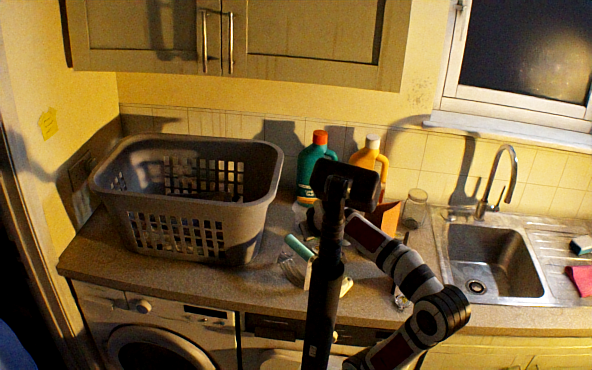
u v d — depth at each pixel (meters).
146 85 1.605
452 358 1.312
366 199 0.612
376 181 0.618
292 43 1.145
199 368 1.440
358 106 1.541
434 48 1.393
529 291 1.384
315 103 1.558
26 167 1.101
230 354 1.444
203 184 1.739
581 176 1.534
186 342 1.421
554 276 1.344
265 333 1.311
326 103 1.552
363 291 1.286
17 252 1.233
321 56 1.153
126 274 1.289
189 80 1.573
